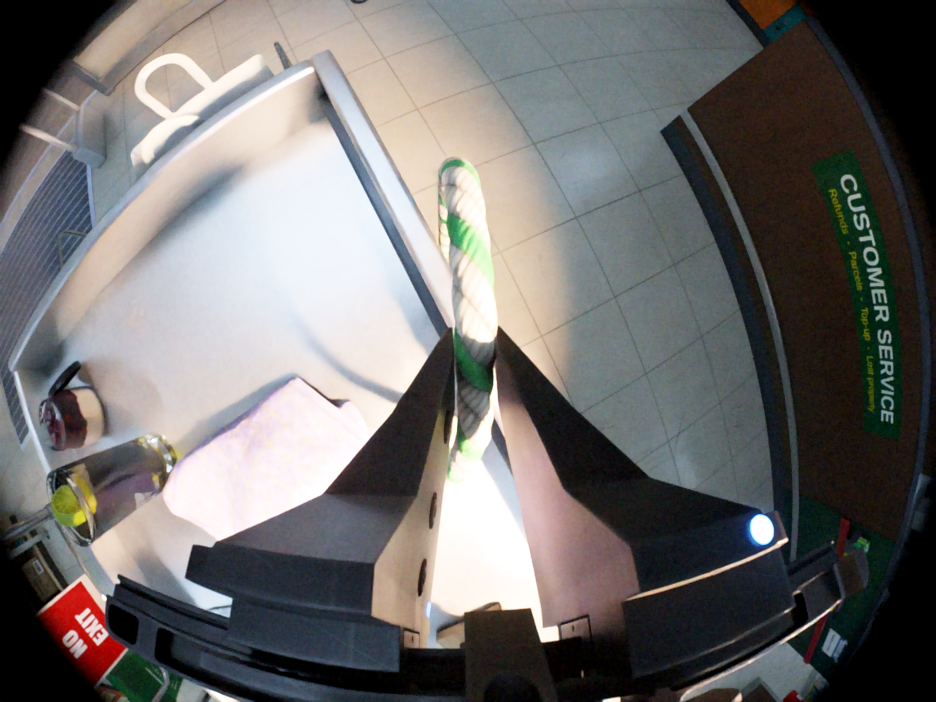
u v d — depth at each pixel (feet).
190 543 1.062
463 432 0.361
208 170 0.862
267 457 0.876
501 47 3.415
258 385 1.029
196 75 1.009
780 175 2.279
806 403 3.102
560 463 0.197
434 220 3.591
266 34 3.168
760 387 4.004
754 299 3.513
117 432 1.004
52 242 3.129
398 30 3.313
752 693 4.722
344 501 0.172
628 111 3.578
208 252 0.979
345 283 1.019
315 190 0.987
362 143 0.752
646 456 3.972
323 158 0.978
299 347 1.027
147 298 0.973
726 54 3.531
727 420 4.022
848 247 1.839
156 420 1.013
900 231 1.170
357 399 1.052
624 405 3.890
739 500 4.181
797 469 3.470
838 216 1.815
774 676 5.366
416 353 1.050
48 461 0.810
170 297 0.981
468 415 0.347
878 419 1.917
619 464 0.192
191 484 0.931
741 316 3.904
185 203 0.928
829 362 2.558
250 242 0.987
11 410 3.254
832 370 2.537
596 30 3.432
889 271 1.436
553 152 3.587
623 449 3.941
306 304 1.018
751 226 3.036
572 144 3.589
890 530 1.639
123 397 0.995
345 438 0.991
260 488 0.864
